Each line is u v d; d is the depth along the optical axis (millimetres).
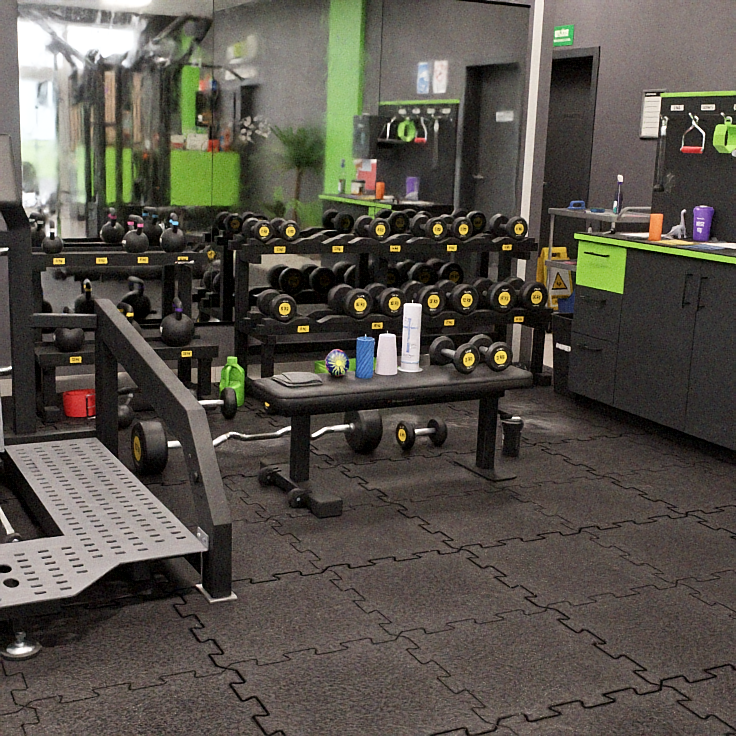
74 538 3193
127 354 3786
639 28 7611
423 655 2872
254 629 2984
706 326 4776
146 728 2468
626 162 7817
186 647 2864
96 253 5134
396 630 3012
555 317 5921
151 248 5542
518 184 6567
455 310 5863
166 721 2500
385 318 5660
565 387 5918
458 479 4391
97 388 4196
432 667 2808
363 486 4255
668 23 7348
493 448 4495
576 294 5602
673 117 5523
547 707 2630
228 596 3172
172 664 2769
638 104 7666
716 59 6973
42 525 3512
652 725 2566
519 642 2969
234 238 5709
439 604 3193
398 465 4549
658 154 5648
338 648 2892
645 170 7640
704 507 4164
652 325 5093
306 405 3907
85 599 3132
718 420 4744
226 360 5959
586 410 5636
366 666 2799
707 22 7025
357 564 3470
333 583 3314
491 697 2667
